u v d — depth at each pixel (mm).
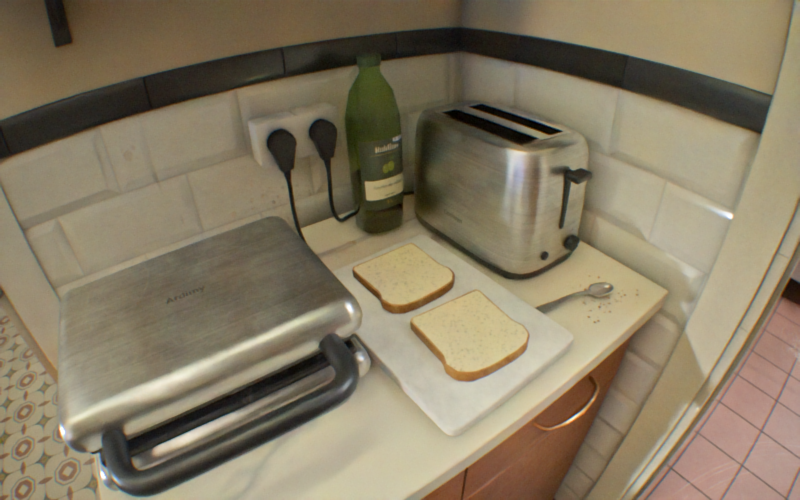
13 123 397
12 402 1350
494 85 737
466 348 462
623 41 508
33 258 480
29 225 466
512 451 554
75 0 386
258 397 383
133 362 324
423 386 437
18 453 1164
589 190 653
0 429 1233
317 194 741
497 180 539
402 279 564
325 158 631
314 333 375
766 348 1562
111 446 275
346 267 611
